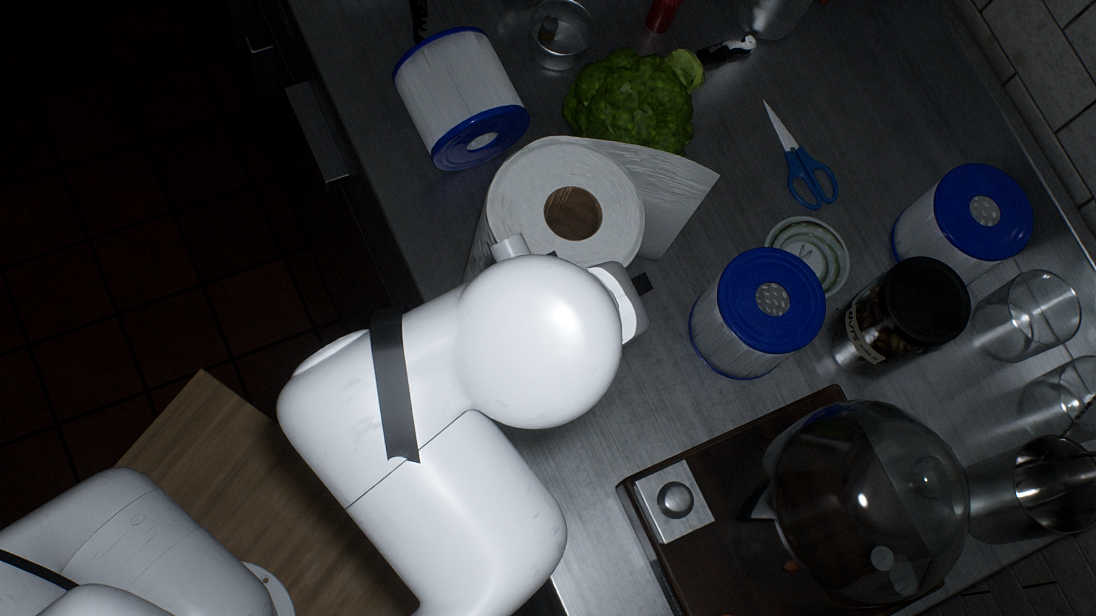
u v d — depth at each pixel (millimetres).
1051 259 1180
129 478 769
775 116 1231
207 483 1062
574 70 1210
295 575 1050
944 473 1137
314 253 1840
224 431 1080
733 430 1065
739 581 1018
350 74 1160
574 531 1051
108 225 1985
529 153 857
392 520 457
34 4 2093
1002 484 1038
